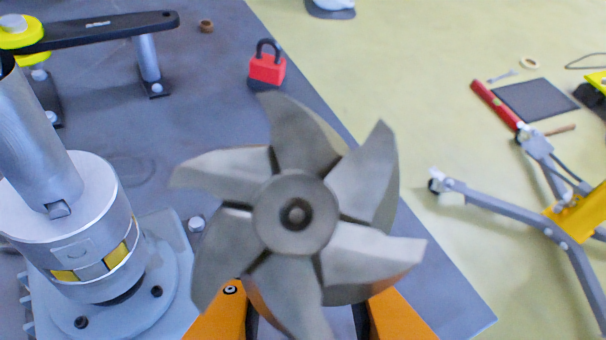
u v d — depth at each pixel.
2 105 0.129
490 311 0.386
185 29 0.623
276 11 2.425
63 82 0.511
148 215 0.306
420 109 2.000
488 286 1.411
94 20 0.451
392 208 0.067
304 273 0.052
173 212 0.313
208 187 0.054
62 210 0.171
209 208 0.419
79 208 0.177
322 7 2.452
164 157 0.455
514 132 1.981
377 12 2.583
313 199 0.055
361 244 0.052
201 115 0.506
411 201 1.613
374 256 0.052
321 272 0.053
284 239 0.055
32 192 0.161
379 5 2.647
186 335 0.078
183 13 0.651
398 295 0.091
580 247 1.451
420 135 1.875
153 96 0.510
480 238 1.540
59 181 0.165
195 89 0.536
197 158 0.055
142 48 0.484
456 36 2.518
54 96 0.483
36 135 0.145
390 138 0.054
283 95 0.056
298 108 0.056
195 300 0.051
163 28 0.472
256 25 0.656
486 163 1.812
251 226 0.053
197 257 0.053
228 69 0.573
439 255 0.419
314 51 2.205
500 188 1.724
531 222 1.524
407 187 1.658
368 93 2.028
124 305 0.249
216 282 0.052
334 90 2.007
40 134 0.147
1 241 0.352
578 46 2.645
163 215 0.307
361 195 0.054
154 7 0.651
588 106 2.202
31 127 0.142
